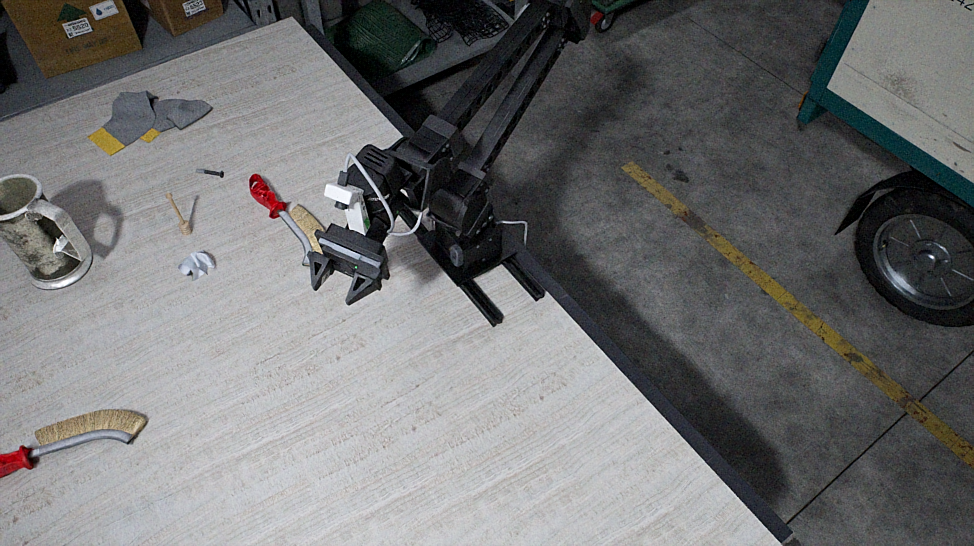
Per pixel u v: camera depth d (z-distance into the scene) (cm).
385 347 126.8
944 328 229.6
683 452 116.2
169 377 122.4
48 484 111.0
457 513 109.6
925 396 215.0
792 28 324.7
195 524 107.8
